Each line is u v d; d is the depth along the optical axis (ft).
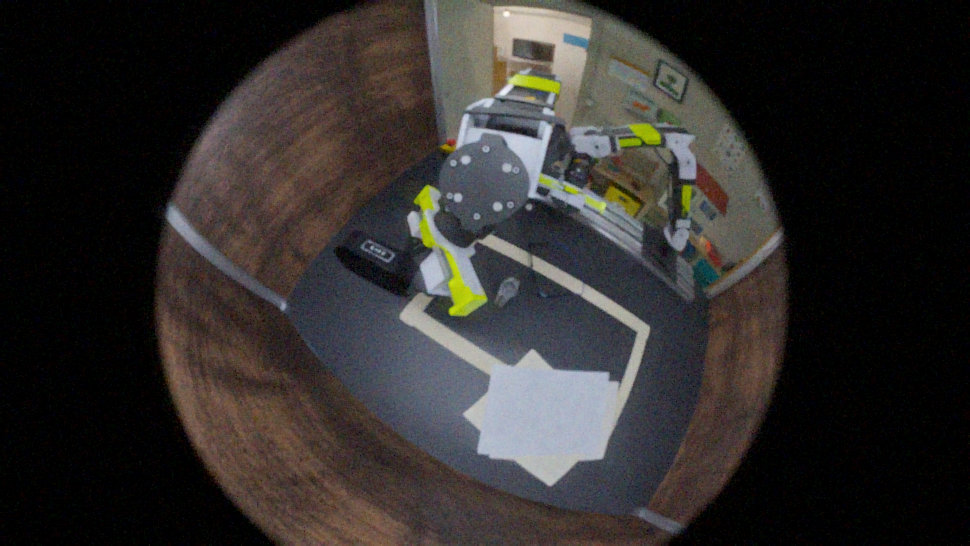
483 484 1.092
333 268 1.823
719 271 2.769
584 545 0.373
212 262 0.647
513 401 1.374
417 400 1.387
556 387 1.397
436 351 1.528
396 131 1.819
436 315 1.634
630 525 0.496
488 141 0.367
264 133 0.598
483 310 1.644
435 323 1.609
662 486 0.764
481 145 0.376
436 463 1.128
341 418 0.938
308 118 0.870
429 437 1.278
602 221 1.864
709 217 2.292
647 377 1.362
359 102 1.160
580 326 1.577
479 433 1.292
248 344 0.677
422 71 1.336
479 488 1.005
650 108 1.897
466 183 0.429
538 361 1.481
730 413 0.505
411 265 0.902
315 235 1.757
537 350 1.518
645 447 1.086
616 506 0.842
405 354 1.518
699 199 2.268
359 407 1.258
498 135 0.355
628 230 1.820
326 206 1.693
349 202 1.943
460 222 0.657
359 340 1.555
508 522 0.647
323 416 0.811
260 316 1.052
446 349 1.534
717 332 1.256
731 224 2.050
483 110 0.403
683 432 1.036
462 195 0.445
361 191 2.001
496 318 1.619
